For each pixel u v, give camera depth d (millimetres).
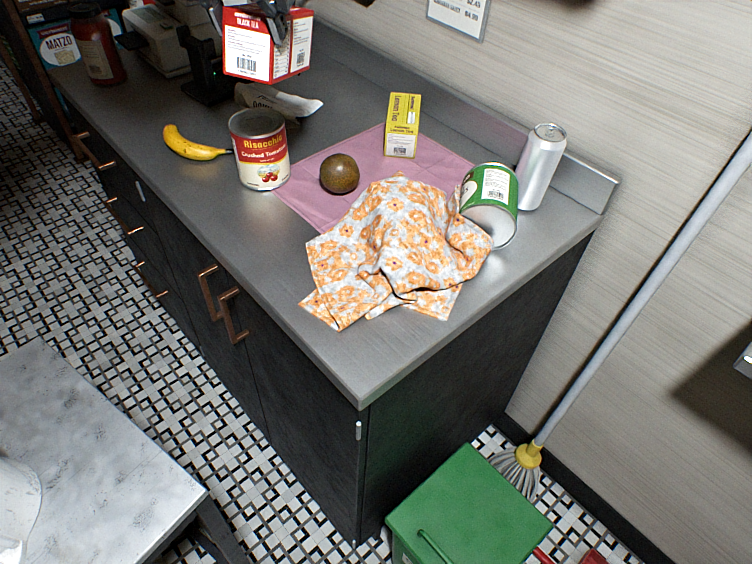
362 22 1228
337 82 1271
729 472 1055
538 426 1497
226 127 1120
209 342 1442
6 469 572
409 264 777
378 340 758
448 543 1040
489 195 831
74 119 1336
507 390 1410
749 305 855
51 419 670
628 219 947
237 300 961
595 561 1412
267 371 1062
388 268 766
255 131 903
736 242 821
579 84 891
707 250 863
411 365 745
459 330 799
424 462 1237
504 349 1096
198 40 1114
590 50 848
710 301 904
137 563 567
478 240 848
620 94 846
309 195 974
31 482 602
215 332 1295
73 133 2489
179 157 1041
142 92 1205
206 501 634
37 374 713
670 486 1205
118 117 1131
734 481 1056
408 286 767
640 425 1182
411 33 1127
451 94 1098
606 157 920
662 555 1340
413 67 1173
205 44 1079
